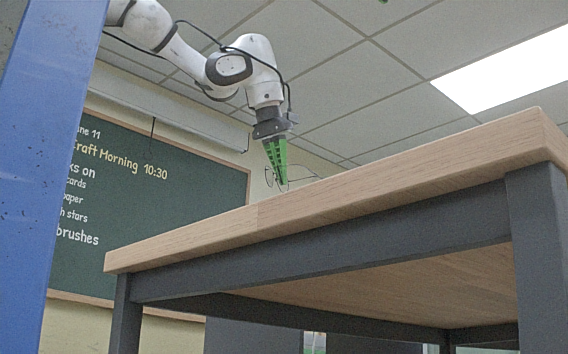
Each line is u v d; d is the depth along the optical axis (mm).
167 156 3412
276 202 569
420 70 3194
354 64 3184
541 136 355
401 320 1313
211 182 3612
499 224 394
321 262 533
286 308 1091
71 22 219
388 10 2686
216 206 3589
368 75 3289
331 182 512
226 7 2736
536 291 345
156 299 794
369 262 485
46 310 2625
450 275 765
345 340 1991
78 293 2763
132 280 851
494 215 399
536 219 361
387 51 3028
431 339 1439
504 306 1065
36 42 207
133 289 839
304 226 554
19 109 196
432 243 437
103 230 2968
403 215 470
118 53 3164
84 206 2922
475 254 641
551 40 2761
